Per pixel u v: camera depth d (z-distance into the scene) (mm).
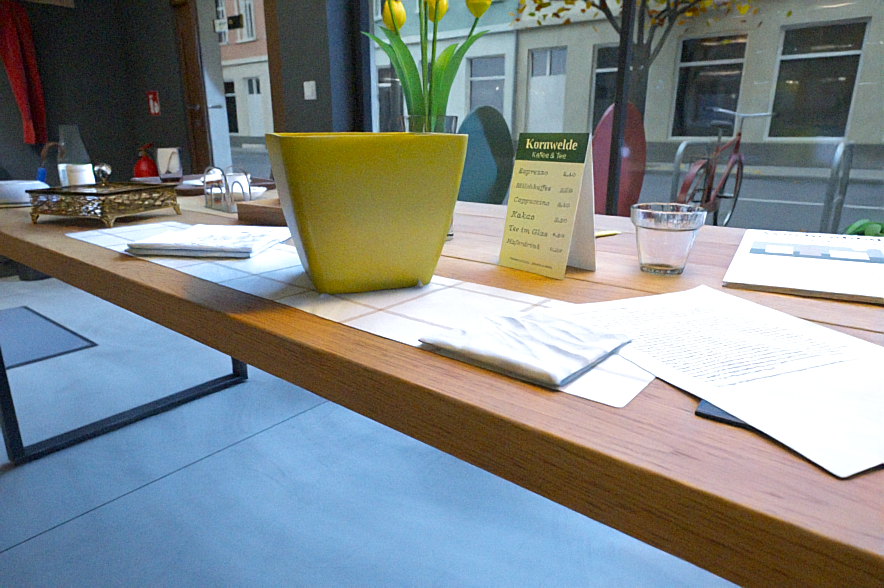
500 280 665
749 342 461
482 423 361
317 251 567
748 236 891
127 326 2732
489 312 546
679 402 368
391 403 414
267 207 1044
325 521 1377
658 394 379
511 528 1352
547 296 602
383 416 423
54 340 2537
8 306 3040
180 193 1494
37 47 3529
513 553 1273
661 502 294
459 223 1065
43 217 1130
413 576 1208
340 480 1536
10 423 1565
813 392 375
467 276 683
